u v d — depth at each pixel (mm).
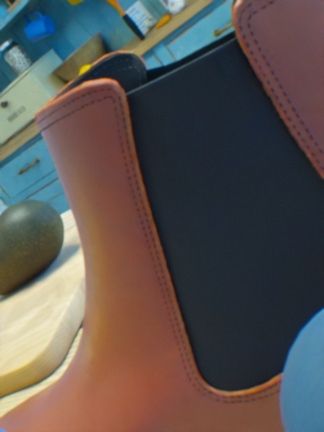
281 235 158
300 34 141
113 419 213
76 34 2511
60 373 418
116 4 1945
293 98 145
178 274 178
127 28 2390
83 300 477
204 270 173
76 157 181
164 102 155
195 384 189
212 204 163
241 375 183
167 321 187
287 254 160
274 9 140
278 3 140
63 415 238
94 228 193
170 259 178
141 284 187
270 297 167
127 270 189
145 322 193
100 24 2435
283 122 148
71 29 2509
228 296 173
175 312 183
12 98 2518
